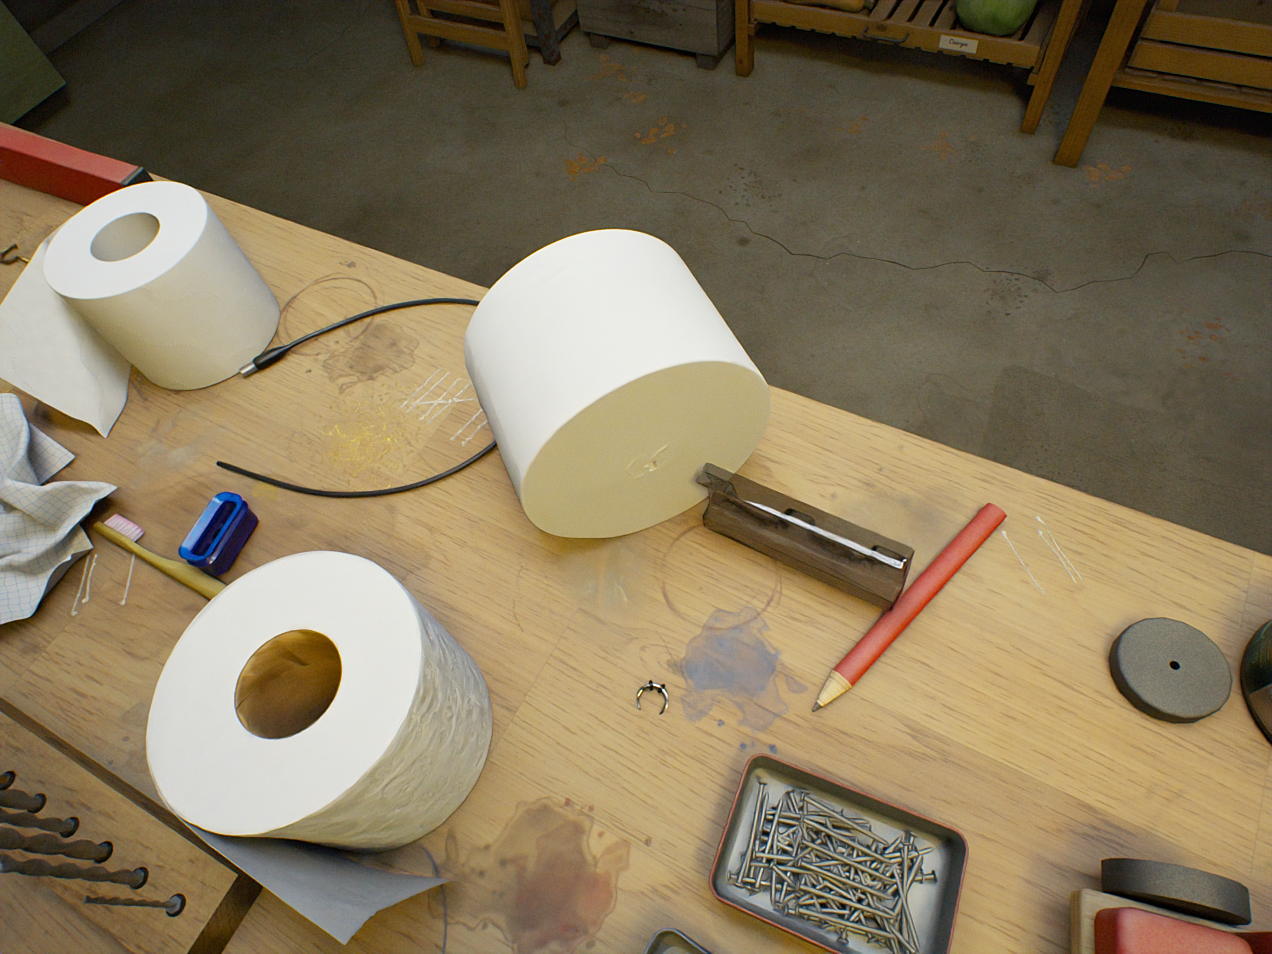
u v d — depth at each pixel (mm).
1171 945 264
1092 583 393
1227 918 289
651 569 426
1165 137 1821
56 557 465
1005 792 349
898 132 1943
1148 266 1630
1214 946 263
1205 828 332
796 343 1637
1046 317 1594
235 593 330
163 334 490
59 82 2396
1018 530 412
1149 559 395
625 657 402
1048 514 415
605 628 411
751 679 387
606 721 386
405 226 1983
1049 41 1743
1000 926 323
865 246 1756
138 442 518
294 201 2091
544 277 368
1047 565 400
